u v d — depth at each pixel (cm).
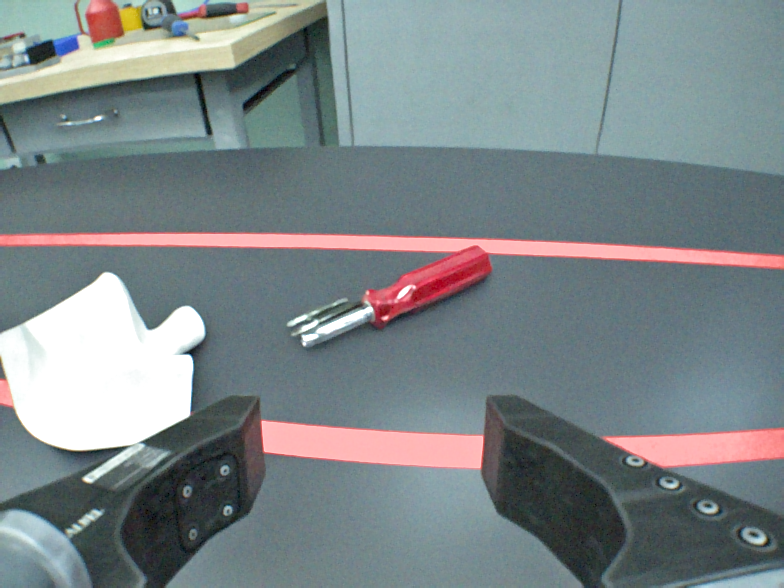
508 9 62.3
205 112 71.6
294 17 79.0
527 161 54.6
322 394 29.2
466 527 22.1
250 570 20.5
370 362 31.1
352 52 70.2
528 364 30.3
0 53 80.5
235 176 54.5
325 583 20.1
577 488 8.6
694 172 52.6
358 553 21.2
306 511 23.1
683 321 32.5
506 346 31.7
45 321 29.9
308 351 32.1
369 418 27.6
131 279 39.4
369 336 33.0
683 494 7.1
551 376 29.4
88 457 25.3
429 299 33.6
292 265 39.9
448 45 67.4
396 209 46.5
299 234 43.7
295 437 26.7
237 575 20.3
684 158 71.7
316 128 117.0
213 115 70.7
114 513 6.6
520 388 28.8
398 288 33.1
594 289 35.9
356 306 34.5
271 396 29.1
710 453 23.7
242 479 10.6
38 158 135.8
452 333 32.9
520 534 21.5
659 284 36.0
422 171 53.0
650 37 60.5
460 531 21.9
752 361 28.8
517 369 30.0
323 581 20.1
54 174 61.3
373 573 20.4
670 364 29.4
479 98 72.1
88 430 24.4
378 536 21.9
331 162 56.0
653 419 26.1
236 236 43.9
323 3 94.8
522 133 74.7
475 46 66.8
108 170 59.8
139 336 30.0
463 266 34.7
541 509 9.8
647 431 25.5
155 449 9.0
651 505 7.0
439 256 40.1
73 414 24.1
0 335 24.1
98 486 7.4
